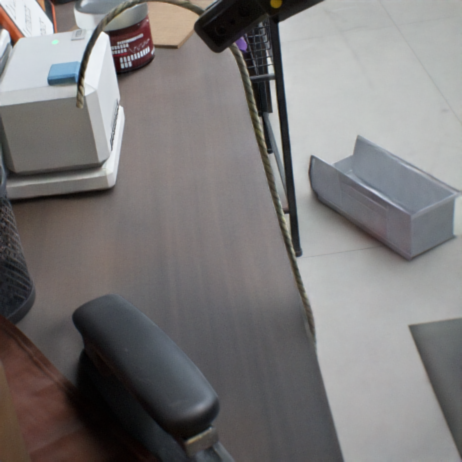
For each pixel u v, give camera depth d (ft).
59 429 1.826
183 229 2.360
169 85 3.085
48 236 2.420
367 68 9.685
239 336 1.989
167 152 2.706
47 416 1.861
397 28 10.427
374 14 10.850
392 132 8.507
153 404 1.594
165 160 2.669
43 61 2.563
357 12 10.970
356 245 7.142
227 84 3.031
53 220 2.482
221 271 2.190
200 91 3.015
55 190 2.541
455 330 6.180
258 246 2.254
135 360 1.685
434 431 5.502
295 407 1.794
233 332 2.002
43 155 2.490
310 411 1.780
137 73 3.201
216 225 2.355
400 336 6.225
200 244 2.294
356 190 7.220
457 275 6.674
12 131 2.457
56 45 2.648
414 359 6.025
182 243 2.309
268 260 2.201
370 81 9.426
